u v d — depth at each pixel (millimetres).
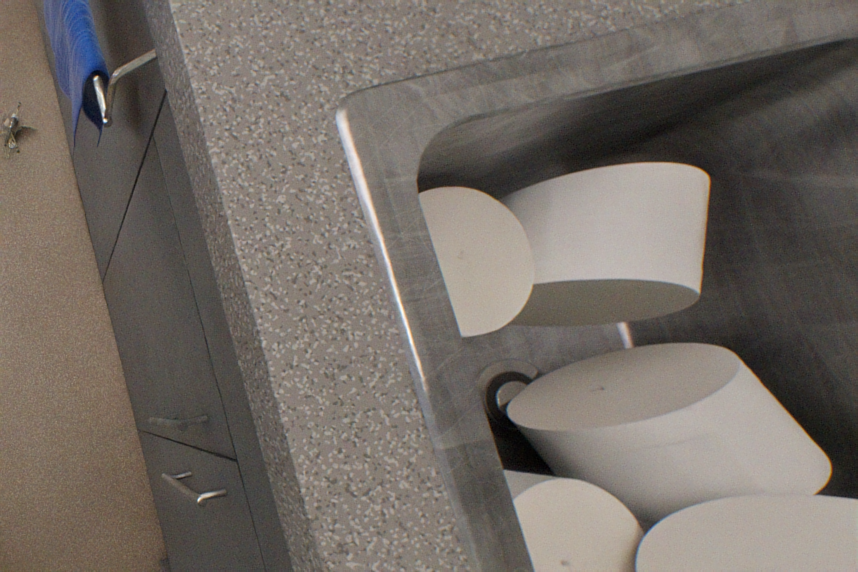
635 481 322
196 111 268
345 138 261
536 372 419
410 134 261
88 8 386
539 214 340
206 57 268
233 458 452
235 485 448
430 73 263
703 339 376
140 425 943
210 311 410
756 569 261
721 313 363
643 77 264
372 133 261
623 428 312
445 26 269
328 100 265
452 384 247
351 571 241
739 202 343
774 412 287
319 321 253
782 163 321
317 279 255
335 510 244
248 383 282
